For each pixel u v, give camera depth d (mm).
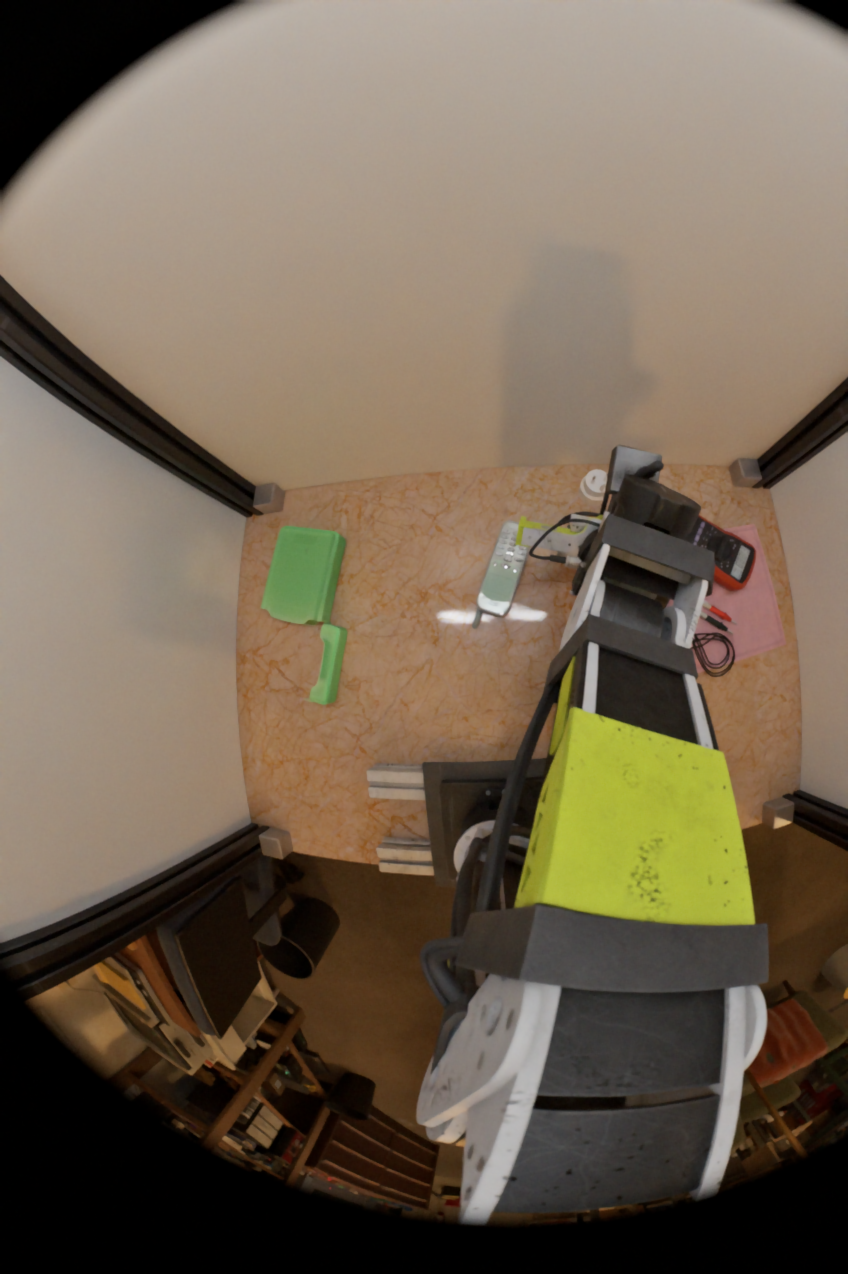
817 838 1045
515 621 517
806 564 481
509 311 273
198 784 363
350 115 88
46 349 117
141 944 327
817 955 886
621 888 77
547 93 88
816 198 117
